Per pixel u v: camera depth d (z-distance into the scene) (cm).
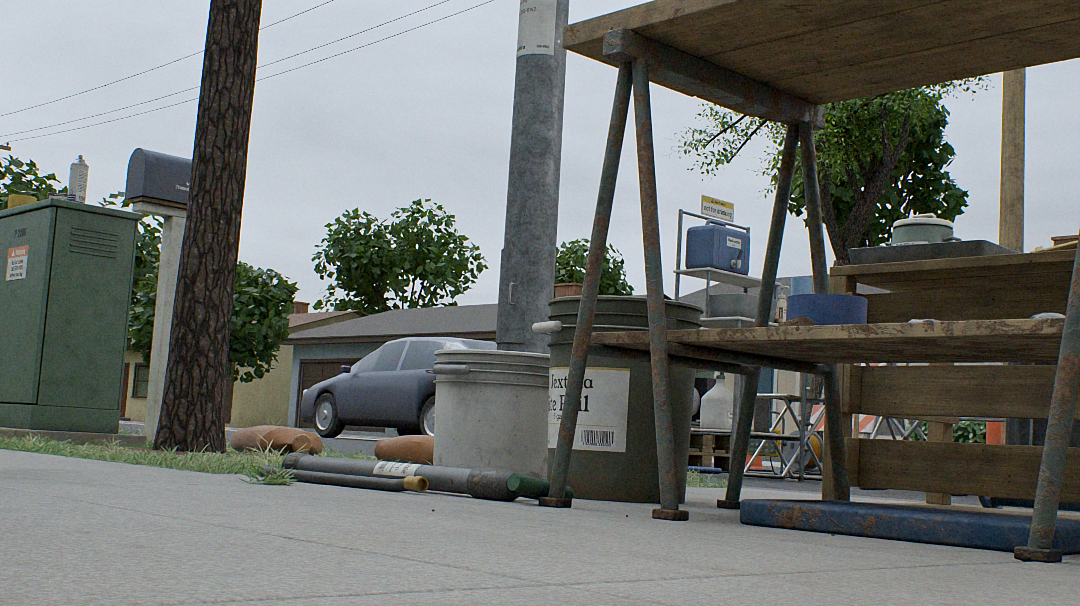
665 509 174.1
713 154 1597.8
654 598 81.3
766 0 172.1
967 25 177.2
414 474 213.8
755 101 208.5
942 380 220.7
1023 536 146.7
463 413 250.7
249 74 432.1
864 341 164.5
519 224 377.8
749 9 176.0
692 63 197.3
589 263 190.6
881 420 601.8
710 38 189.3
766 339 171.4
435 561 97.0
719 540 139.0
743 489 348.1
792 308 194.5
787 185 220.4
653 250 181.9
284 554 95.5
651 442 224.0
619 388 223.6
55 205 462.4
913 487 222.3
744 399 220.9
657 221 183.5
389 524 133.6
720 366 213.6
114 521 116.6
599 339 194.4
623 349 197.1
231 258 425.9
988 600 92.3
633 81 188.5
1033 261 207.2
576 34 196.1
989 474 212.4
